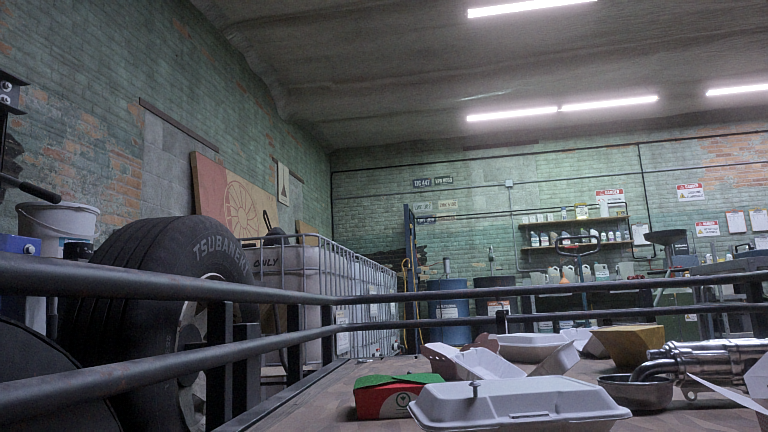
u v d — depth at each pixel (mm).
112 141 2967
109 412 588
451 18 4570
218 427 870
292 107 5854
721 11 4727
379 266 5409
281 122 5935
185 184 3727
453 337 6576
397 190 7841
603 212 7122
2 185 2229
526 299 2107
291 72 5400
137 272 672
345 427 766
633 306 6993
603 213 7121
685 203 7130
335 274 3517
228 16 4355
